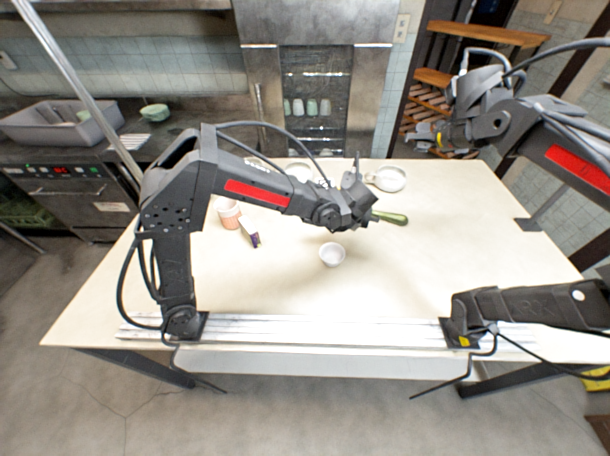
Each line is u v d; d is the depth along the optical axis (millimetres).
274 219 822
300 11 827
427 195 900
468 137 381
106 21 1250
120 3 974
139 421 1079
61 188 1336
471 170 1009
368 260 700
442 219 812
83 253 1740
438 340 523
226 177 298
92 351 632
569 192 1510
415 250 723
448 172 1001
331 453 999
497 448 1003
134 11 1217
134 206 1429
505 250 719
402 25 1223
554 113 254
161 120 1437
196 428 1060
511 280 649
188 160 255
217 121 1417
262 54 923
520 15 1891
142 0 968
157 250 332
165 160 297
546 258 697
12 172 1259
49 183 1310
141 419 1084
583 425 1051
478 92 350
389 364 1022
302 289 638
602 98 1339
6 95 1516
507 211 835
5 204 1800
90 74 1435
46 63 1398
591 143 241
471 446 1009
